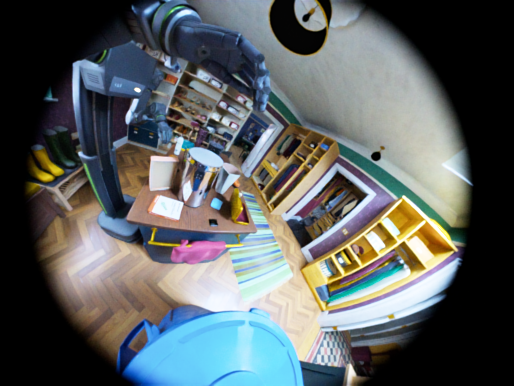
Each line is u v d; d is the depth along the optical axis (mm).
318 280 1302
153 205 341
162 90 1230
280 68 1145
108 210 450
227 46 51
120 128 1027
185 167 387
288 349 167
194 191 434
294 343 530
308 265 1665
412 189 663
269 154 3335
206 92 1612
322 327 757
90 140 195
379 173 1191
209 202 599
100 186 338
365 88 521
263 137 3375
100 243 413
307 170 2417
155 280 572
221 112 2050
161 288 555
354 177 1612
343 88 760
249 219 694
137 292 406
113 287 304
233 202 600
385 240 888
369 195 1315
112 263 407
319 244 1952
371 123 839
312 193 2408
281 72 1240
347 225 1578
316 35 253
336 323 640
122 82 147
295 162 2739
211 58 70
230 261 1202
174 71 96
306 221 3283
